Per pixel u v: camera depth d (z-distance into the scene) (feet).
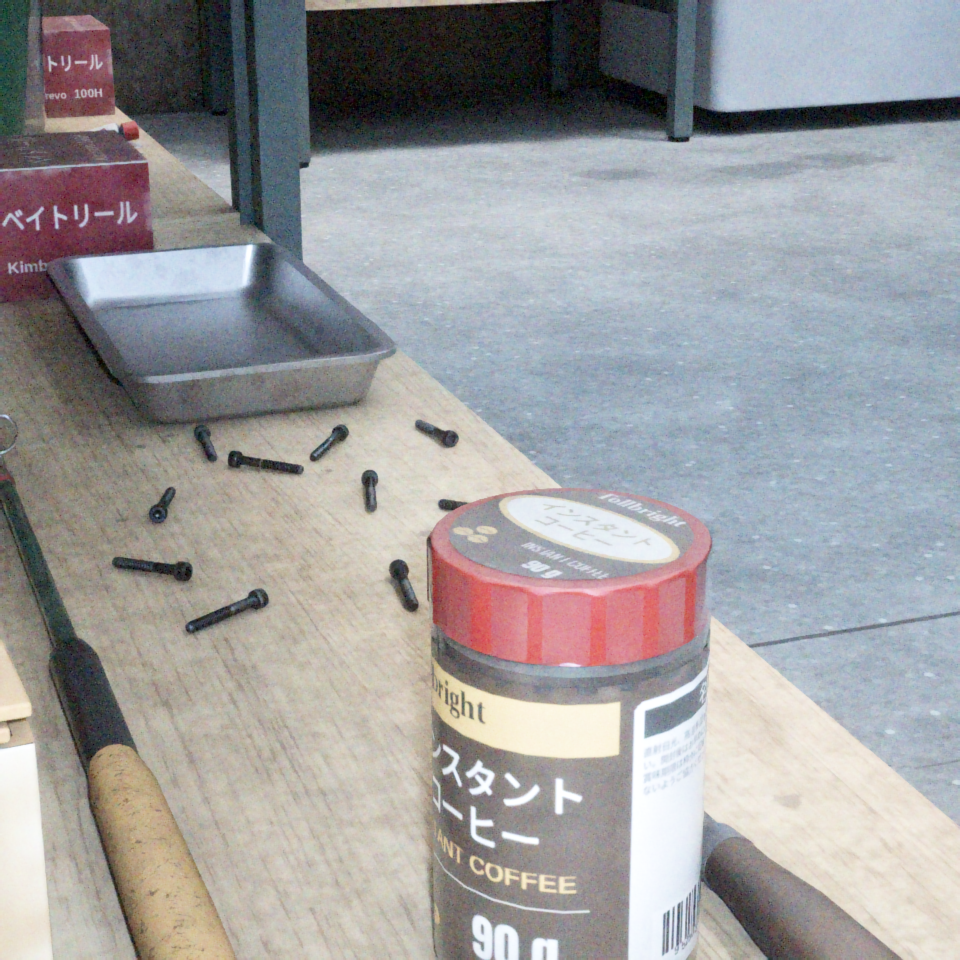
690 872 1.811
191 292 4.334
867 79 10.315
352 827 2.150
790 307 6.867
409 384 3.741
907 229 8.054
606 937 1.762
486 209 8.480
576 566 1.688
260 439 3.430
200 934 1.795
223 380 3.476
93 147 4.512
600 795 1.711
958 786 3.585
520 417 5.687
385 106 11.212
